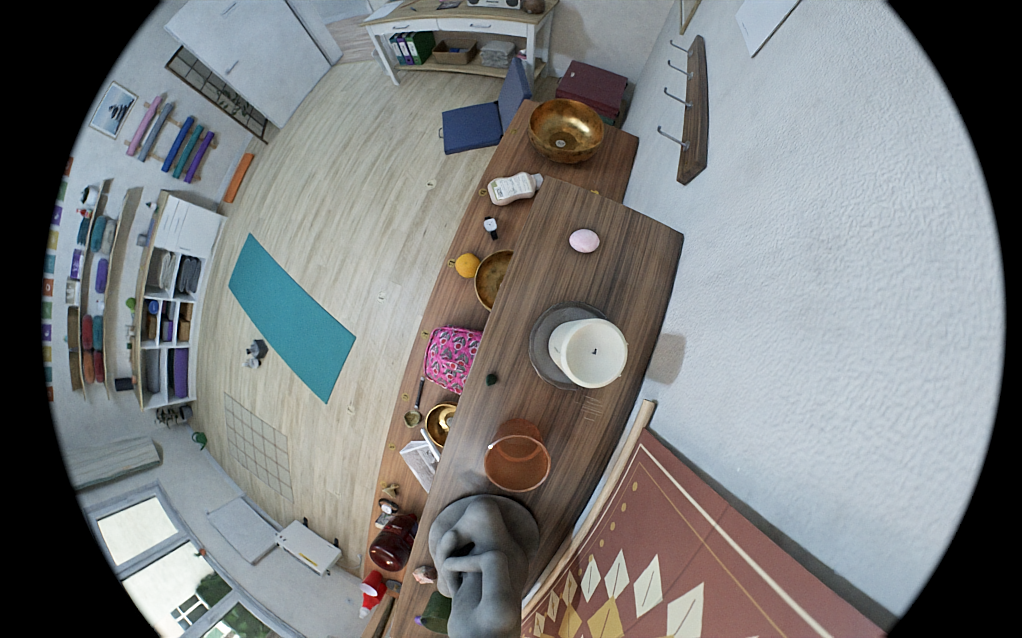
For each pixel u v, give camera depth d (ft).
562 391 1.092
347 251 5.407
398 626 1.014
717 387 0.635
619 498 0.815
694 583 0.316
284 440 5.203
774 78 0.449
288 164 5.508
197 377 5.232
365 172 5.481
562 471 1.078
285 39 3.086
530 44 3.694
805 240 0.410
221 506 3.679
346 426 5.262
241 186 5.494
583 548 0.837
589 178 2.802
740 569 0.243
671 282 1.110
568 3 3.132
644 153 2.398
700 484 0.490
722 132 0.878
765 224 0.576
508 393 1.090
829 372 0.289
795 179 0.441
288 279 5.363
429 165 5.485
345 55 5.702
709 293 0.823
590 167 2.808
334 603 3.610
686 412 0.734
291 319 5.327
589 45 4.213
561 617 0.629
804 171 0.401
